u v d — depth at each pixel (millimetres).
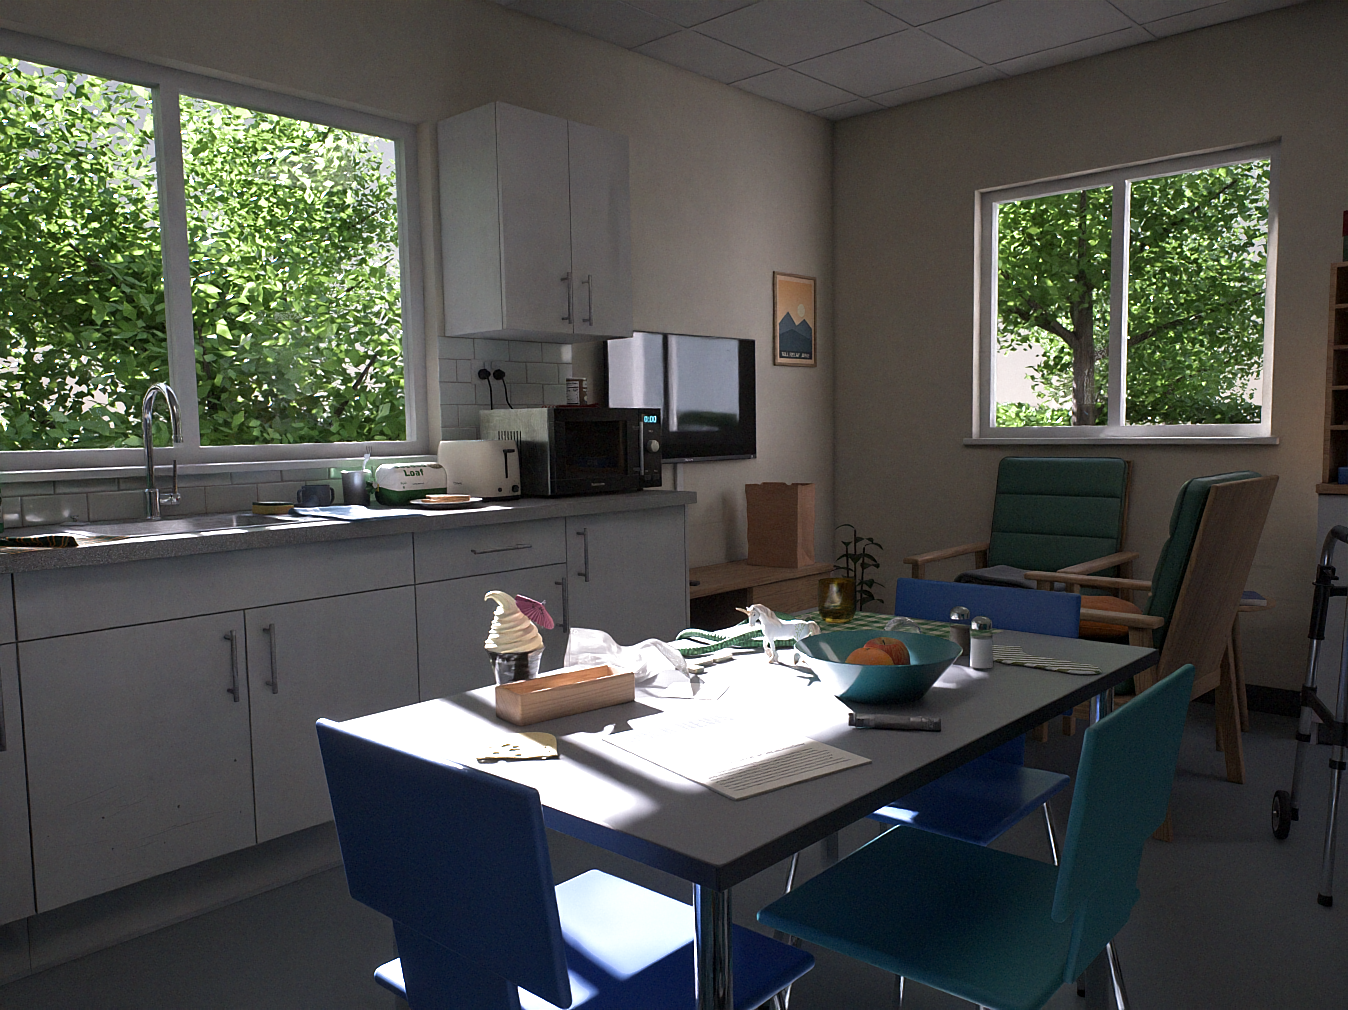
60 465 2755
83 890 2240
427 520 2780
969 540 4795
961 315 4737
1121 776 1270
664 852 1023
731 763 1256
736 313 4647
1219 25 3945
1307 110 3775
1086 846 1215
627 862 2736
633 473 3546
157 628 2324
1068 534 4294
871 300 5047
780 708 1508
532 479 3372
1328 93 3728
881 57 4229
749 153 4660
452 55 3498
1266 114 3862
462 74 3531
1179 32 4026
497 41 3630
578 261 3510
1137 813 1368
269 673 2520
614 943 1397
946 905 1490
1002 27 3933
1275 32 3824
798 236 4956
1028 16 3831
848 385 5172
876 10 3733
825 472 5214
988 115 4580
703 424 4418
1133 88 4167
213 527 2862
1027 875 1583
